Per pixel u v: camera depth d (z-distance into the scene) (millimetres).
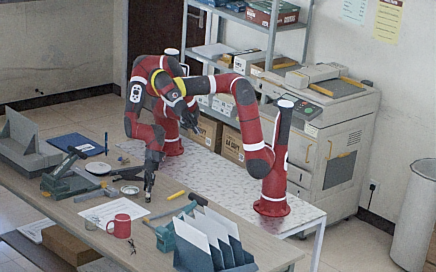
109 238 3639
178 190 4155
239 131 5942
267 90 5106
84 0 6669
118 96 7287
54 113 6735
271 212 4136
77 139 4508
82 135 4562
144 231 3739
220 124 6069
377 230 5709
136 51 6924
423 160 5102
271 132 5180
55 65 6736
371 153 5559
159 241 3580
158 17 6585
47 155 4052
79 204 3876
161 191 4118
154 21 6635
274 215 4131
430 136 5186
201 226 3303
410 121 5252
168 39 6592
